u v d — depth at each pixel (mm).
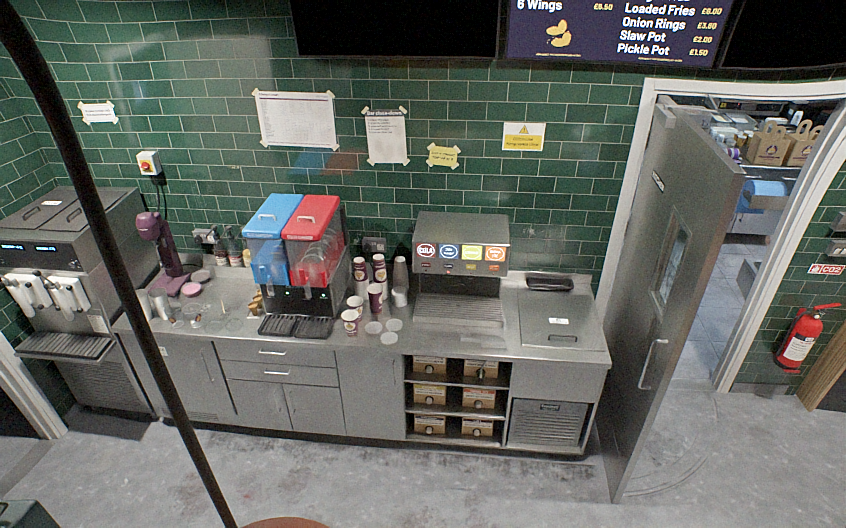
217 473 3065
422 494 2946
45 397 3120
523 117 2599
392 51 2403
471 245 2591
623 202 2786
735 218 4949
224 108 2753
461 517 2825
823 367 3239
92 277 2709
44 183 3049
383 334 2762
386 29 2336
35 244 2588
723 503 2827
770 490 2891
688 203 2068
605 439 3077
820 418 3314
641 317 2575
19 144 2872
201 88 2702
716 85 2378
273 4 2421
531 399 2884
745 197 2905
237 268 3174
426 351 2653
